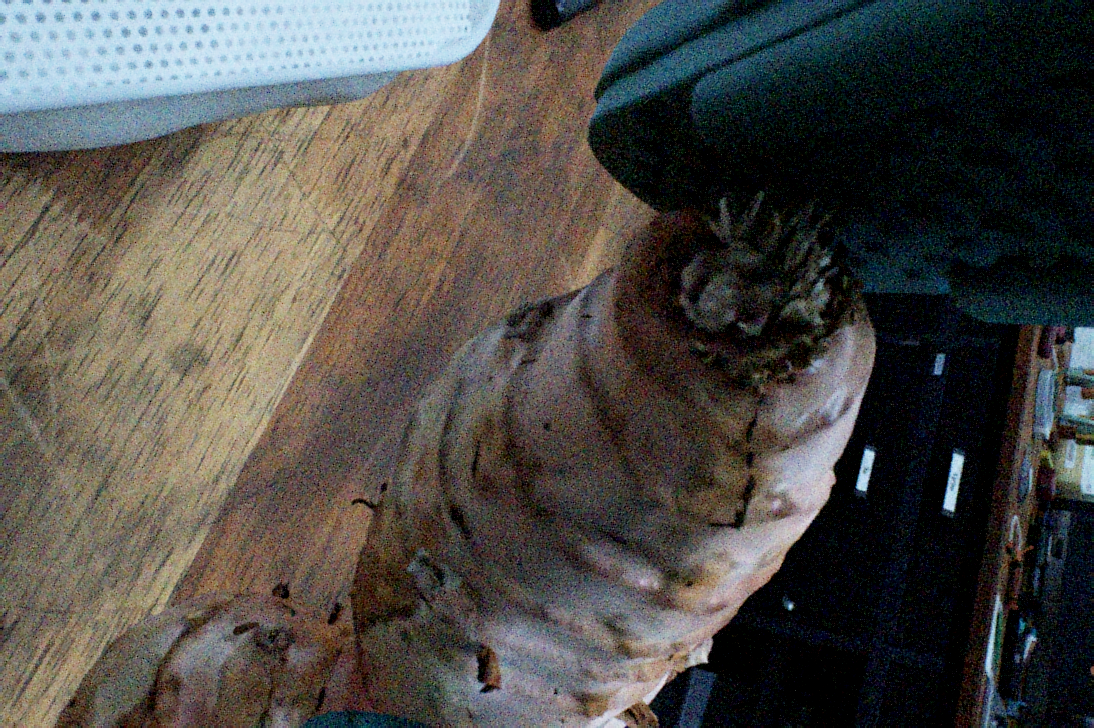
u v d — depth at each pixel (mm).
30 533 254
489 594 70
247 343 309
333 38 197
